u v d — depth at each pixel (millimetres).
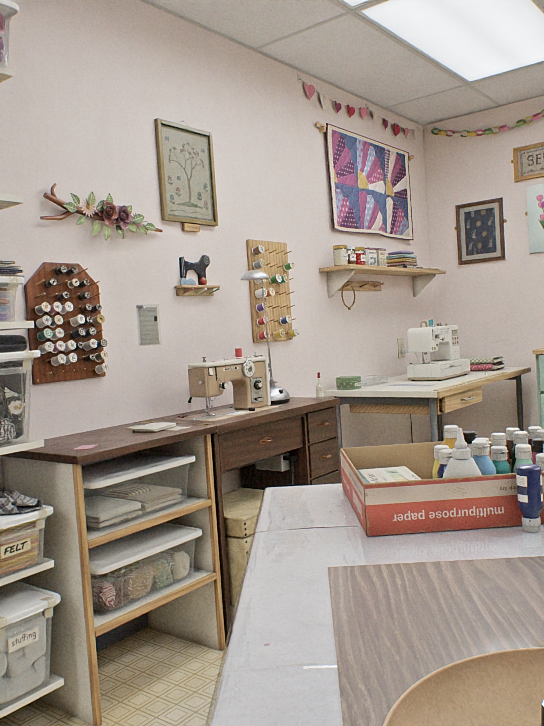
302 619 762
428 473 1346
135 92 2535
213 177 2830
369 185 3838
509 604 762
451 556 932
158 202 2614
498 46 3241
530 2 2803
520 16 2929
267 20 2803
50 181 2239
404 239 4173
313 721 564
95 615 1988
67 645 1939
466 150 4305
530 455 1139
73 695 1941
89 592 1872
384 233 3998
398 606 776
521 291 4167
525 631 695
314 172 3460
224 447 2330
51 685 1840
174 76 2696
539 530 1008
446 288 4459
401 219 4155
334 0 2665
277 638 719
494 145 4196
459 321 4423
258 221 3094
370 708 574
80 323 2251
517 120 4101
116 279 2446
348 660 659
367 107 3900
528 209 4084
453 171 4367
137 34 2549
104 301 2402
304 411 2650
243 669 658
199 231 2764
